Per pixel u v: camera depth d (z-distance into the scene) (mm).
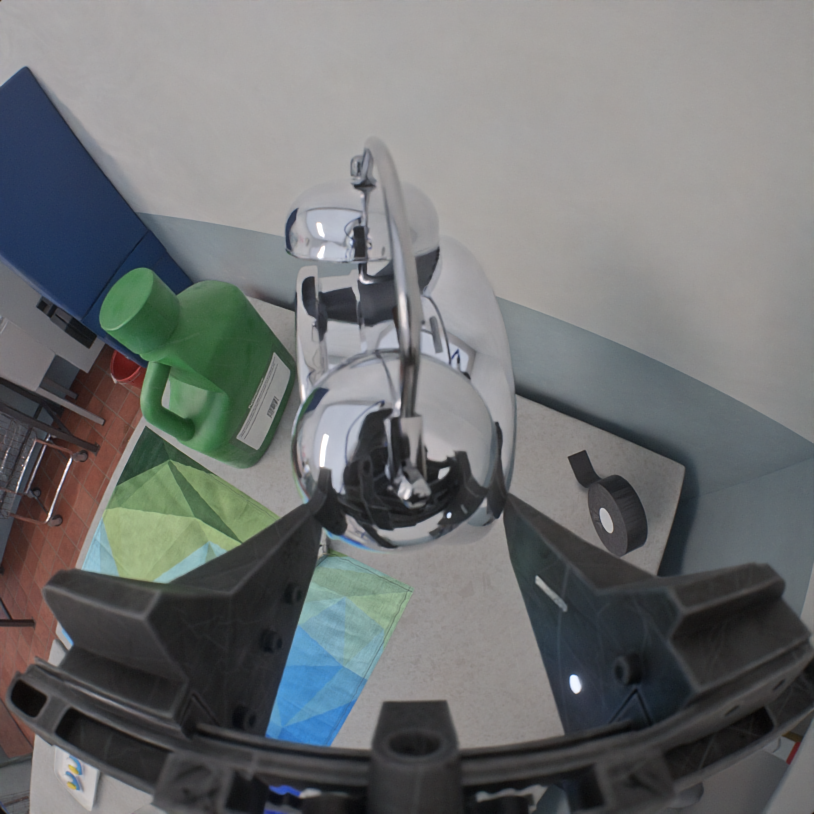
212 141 306
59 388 1733
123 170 407
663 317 274
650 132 153
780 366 231
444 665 363
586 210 228
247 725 58
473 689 349
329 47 181
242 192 375
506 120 193
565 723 70
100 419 1750
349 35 169
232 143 301
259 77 218
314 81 212
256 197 375
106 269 517
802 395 236
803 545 253
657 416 407
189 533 443
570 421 446
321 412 76
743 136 119
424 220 100
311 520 109
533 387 500
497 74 166
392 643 377
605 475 418
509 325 401
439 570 403
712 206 168
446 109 203
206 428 371
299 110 243
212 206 425
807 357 203
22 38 154
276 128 268
